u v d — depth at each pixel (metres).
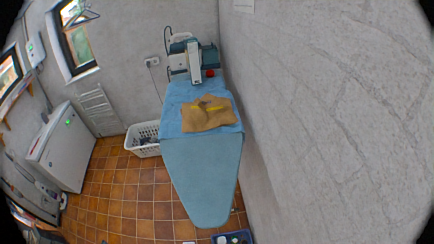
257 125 0.618
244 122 0.839
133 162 1.506
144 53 1.160
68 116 1.121
